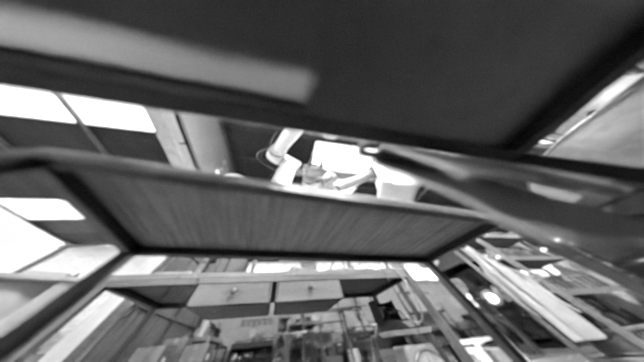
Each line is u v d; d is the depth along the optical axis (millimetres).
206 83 239
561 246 385
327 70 280
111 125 2442
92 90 245
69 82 236
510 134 406
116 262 396
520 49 283
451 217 443
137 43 116
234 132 3941
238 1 101
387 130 333
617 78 300
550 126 361
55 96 2060
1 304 637
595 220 203
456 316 7409
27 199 3041
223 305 759
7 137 2328
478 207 180
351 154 4748
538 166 366
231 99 298
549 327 1181
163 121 2109
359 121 349
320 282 943
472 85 317
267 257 521
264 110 286
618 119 409
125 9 99
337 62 273
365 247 591
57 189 268
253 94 274
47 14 98
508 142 423
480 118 368
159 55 137
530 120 383
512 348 424
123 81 266
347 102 319
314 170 681
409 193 571
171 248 468
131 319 1897
